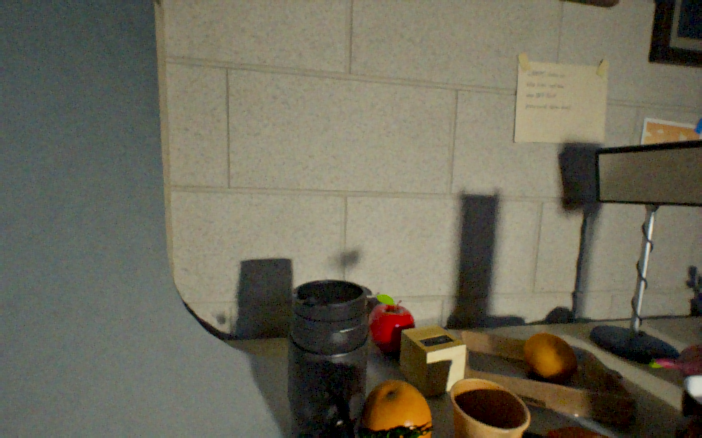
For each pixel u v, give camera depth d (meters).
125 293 0.309
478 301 0.593
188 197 0.483
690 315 0.688
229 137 0.482
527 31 0.544
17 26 0.196
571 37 0.559
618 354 0.493
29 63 0.204
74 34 0.244
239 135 0.485
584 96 0.575
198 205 0.487
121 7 0.305
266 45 0.475
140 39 0.340
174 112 0.465
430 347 0.383
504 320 0.608
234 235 0.502
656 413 0.361
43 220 0.215
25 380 0.197
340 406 0.204
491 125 0.554
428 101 0.529
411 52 0.514
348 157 0.517
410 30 0.509
